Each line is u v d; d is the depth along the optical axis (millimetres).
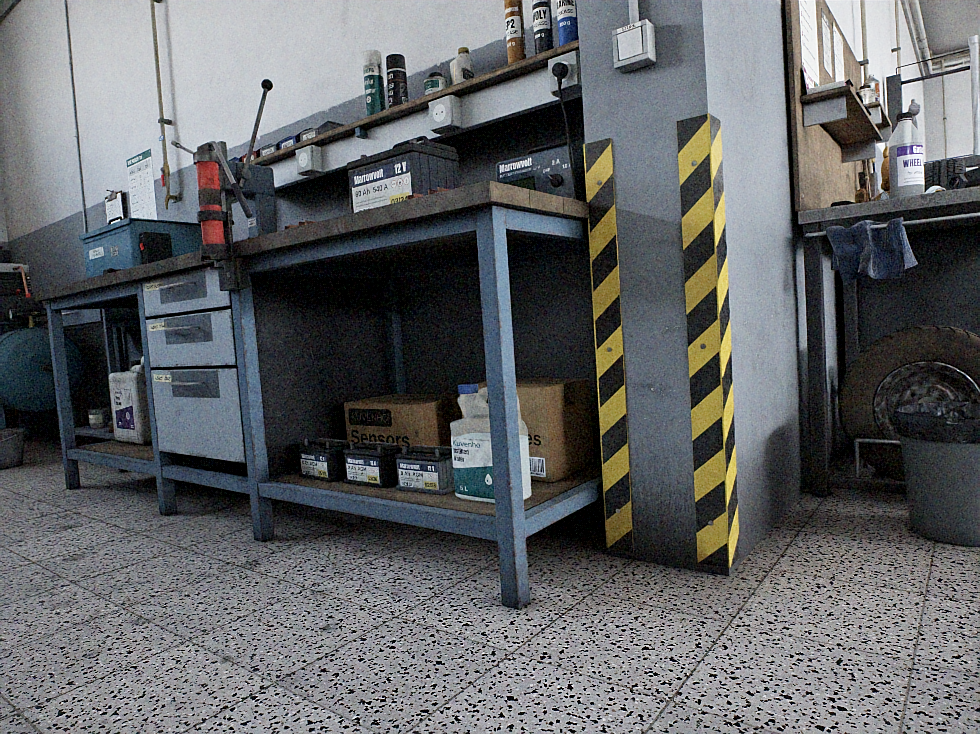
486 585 1494
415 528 1962
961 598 1254
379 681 1110
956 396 1883
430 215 1380
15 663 1248
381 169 1633
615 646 1175
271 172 2369
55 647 1308
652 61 1428
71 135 4056
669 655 1130
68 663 1237
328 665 1175
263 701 1069
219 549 1880
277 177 2473
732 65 1528
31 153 4495
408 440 1950
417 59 2254
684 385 1471
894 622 1182
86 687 1144
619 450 1582
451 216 1369
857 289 2731
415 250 1972
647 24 1403
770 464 1738
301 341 2091
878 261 1793
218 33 2972
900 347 1905
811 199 2074
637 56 1419
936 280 2367
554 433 1687
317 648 1243
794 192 1955
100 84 3749
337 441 1923
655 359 1508
